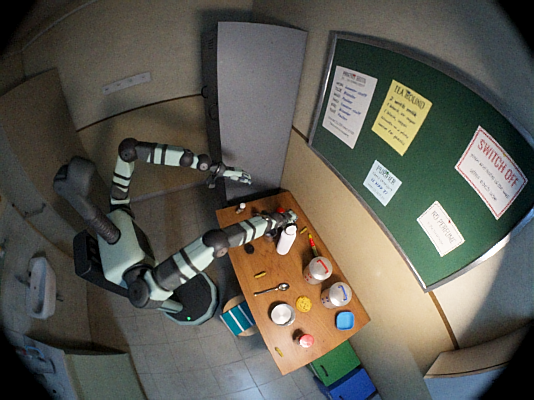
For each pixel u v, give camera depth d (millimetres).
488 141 155
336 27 469
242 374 840
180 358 853
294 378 825
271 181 1346
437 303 315
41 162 495
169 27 848
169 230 1734
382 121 467
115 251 394
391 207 514
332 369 631
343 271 863
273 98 849
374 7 280
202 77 1294
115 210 498
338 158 725
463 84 170
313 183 983
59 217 670
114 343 728
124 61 862
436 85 249
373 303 645
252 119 897
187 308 1028
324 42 565
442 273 312
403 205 464
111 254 383
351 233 763
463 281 235
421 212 398
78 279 924
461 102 199
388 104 423
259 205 1170
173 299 933
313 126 814
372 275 653
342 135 663
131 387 386
